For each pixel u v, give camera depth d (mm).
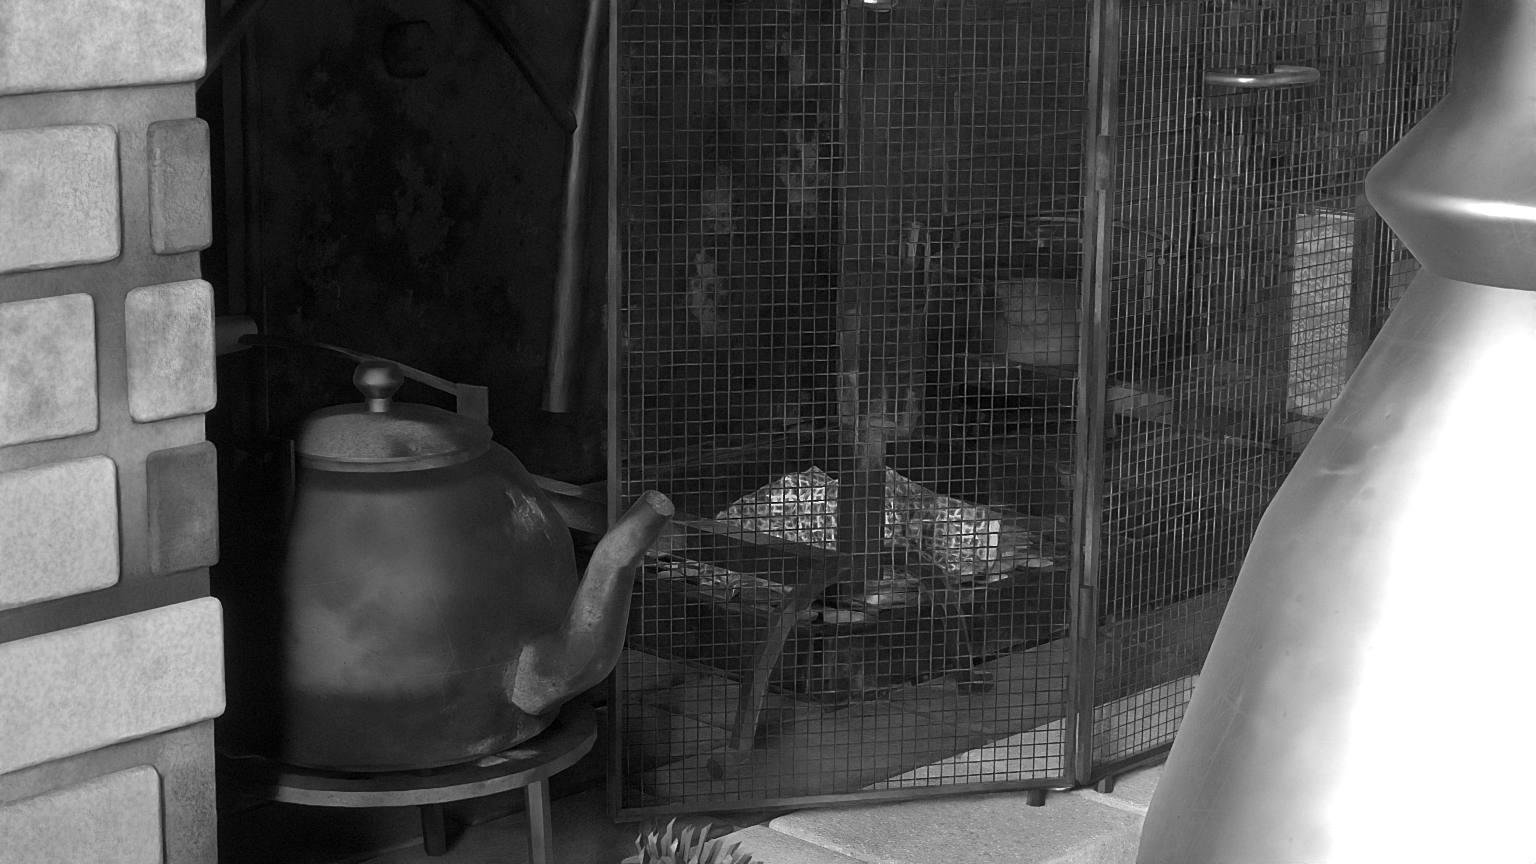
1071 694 1695
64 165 1120
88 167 1127
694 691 1912
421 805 1587
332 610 1353
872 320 1762
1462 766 349
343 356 1521
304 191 2153
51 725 1155
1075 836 1656
